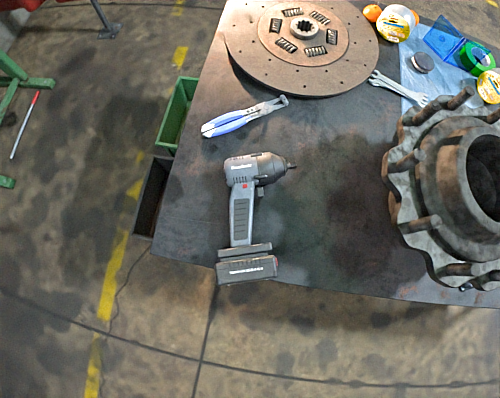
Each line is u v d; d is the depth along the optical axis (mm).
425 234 428
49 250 1434
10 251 1427
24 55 1767
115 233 1460
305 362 1309
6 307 1347
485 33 1845
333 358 1311
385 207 631
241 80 707
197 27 1778
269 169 585
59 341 1315
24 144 1586
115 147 1574
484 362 1265
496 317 1329
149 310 1370
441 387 1246
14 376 1246
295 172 650
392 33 714
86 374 1276
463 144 401
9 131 1611
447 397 1227
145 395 1260
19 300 1360
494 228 368
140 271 1416
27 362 1274
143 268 1419
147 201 1354
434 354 1297
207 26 1780
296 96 696
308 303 1381
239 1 748
